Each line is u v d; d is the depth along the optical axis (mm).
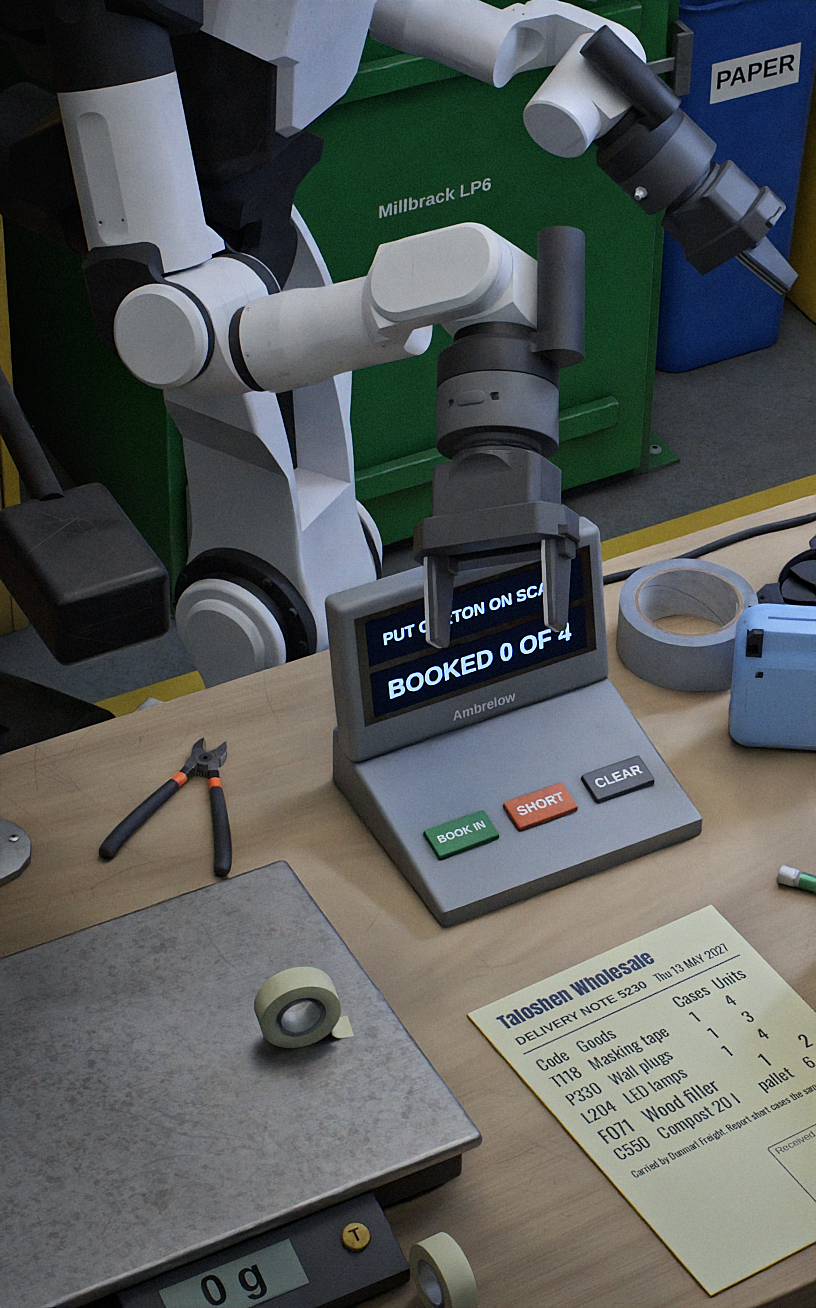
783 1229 2334
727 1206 2346
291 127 2857
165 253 2633
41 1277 2188
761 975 2522
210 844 2587
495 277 2514
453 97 3922
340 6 2808
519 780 2623
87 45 2594
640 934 2549
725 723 2743
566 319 2524
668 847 2625
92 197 2628
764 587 2842
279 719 2703
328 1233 2261
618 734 2670
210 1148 2284
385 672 2586
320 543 3143
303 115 2864
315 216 3906
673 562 2825
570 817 2607
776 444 4520
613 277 4204
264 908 2464
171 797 2624
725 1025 2479
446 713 2632
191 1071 2336
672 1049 2457
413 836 2569
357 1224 2265
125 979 2398
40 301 4257
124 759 2653
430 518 2505
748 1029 2478
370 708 2591
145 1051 2347
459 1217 2323
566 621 2480
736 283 4586
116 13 2593
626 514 4377
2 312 3845
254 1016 2380
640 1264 2304
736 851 2628
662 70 4063
